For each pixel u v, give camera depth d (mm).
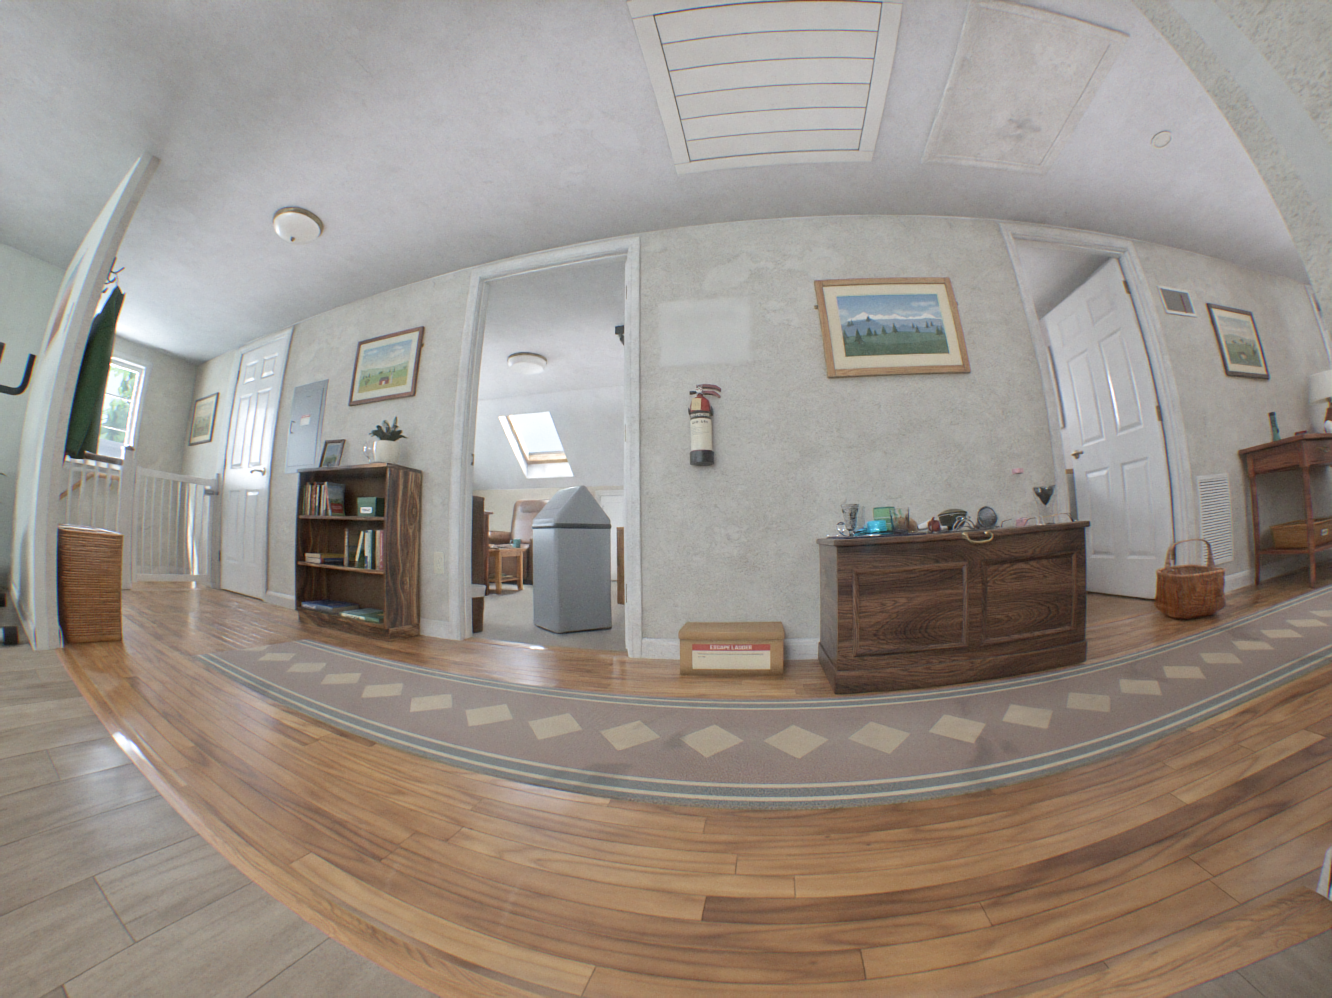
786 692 1427
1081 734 715
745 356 2081
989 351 1838
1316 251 169
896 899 426
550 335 3557
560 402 5087
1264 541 1240
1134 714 692
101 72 520
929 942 324
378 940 324
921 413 1875
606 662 1888
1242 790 272
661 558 2025
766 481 1980
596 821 711
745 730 1132
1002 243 1881
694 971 349
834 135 1549
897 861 514
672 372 2142
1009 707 990
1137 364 1772
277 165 1389
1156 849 286
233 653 1335
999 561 1304
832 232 2081
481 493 6256
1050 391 1735
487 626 2581
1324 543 834
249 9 645
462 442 2321
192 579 2498
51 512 759
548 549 2556
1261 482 1291
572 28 1091
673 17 1060
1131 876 270
